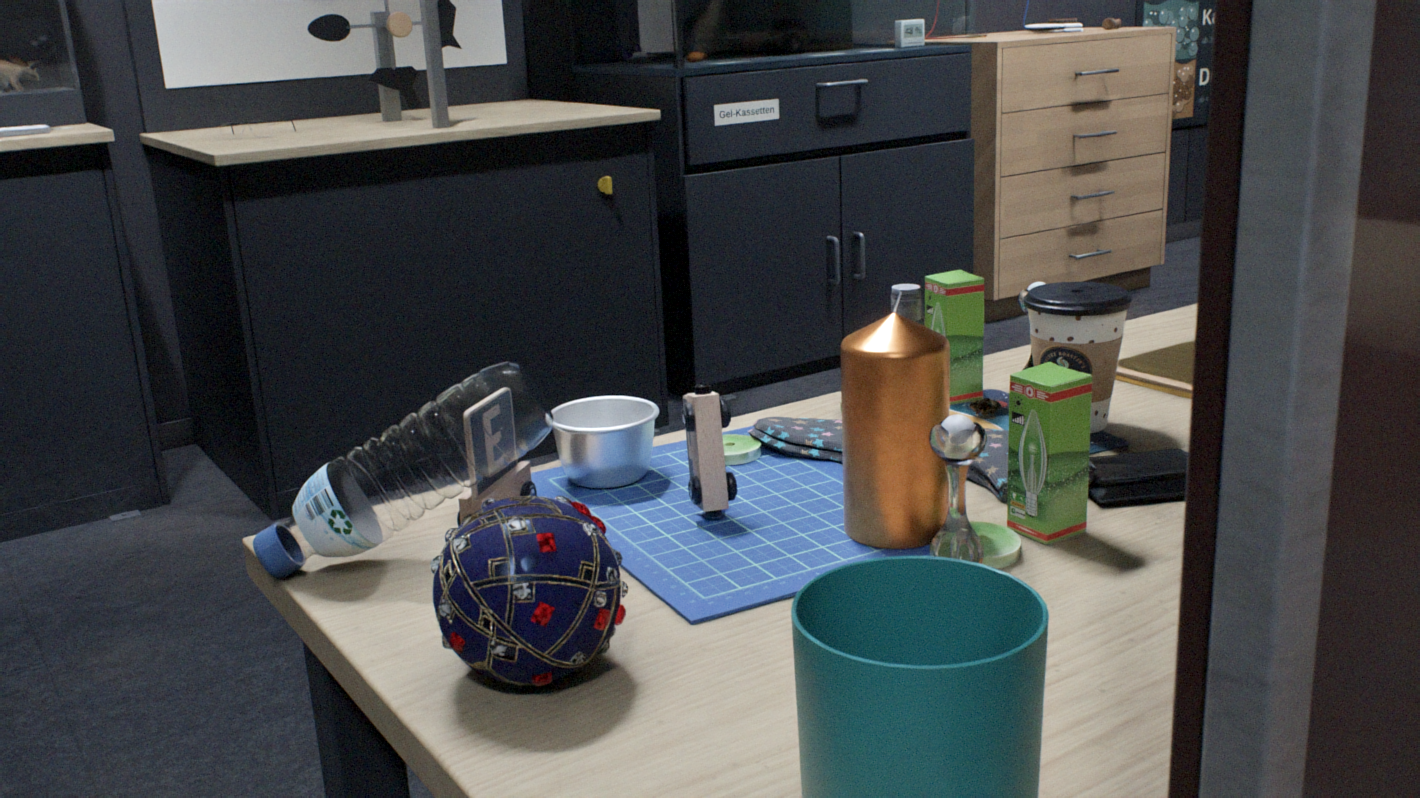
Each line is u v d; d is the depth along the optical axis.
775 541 0.897
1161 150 4.451
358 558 0.910
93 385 2.857
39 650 2.329
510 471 0.973
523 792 0.631
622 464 0.995
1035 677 0.504
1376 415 0.345
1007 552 0.848
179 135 3.079
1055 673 0.715
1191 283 4.639
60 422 2.837
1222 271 0.310
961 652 0.578
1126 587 0.812
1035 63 4.050
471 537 0.699
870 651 0.584
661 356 3.324
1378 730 0.383
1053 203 4.225
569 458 1.000
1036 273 4.252
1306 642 0.316
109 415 2.888
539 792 0.631
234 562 2.664
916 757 0.493
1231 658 0.320
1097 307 1.036
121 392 2.892
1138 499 0.936
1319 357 0.294
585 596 0.694
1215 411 0.320
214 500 3.011
